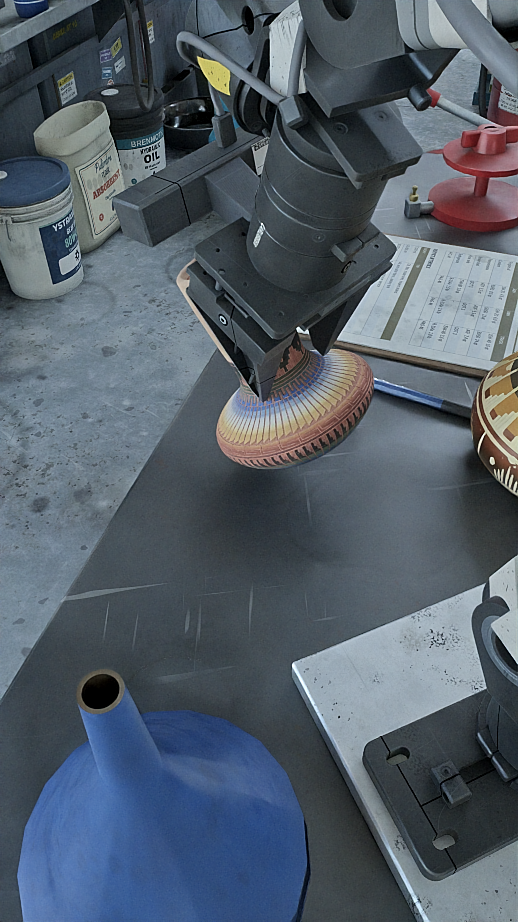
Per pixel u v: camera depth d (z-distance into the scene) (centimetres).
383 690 43.0
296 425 48.8
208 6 34.8
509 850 36.5
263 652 47.2
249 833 33.4
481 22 11.5
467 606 46.9
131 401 204.5
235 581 51.2
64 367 216.6
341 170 32.6
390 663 44.2
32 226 223.7
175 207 41.8
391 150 31.9
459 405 62.0
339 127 32.0
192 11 35.6
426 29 23.2
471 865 36.1
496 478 54.7
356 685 43.3
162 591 50.8
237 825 32.8
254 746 39.6
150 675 46.3
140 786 28.5
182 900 30.7
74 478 184.0
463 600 47.2
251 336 41.6
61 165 229.6
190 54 38.1
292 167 33.3
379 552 52.5
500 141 81.8
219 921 31.8
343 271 40.4
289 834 36.1
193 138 319.9
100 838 30.0
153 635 48.3
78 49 267.1
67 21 265.3
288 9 31.4
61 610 49.9
